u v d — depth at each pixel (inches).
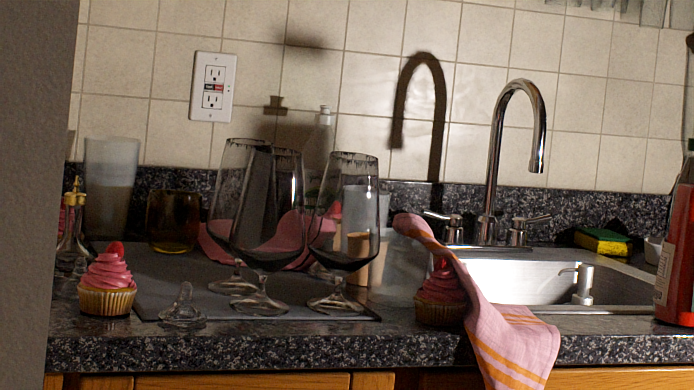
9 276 33.90
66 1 34.02
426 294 52.55
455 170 78.00
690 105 85.42
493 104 78.82
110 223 68.54
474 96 78.20
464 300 53.21
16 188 33.81
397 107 75.98
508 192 79.21
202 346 46.43
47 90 33.98
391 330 50.70
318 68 73.61
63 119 34.21
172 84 69.94
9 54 33.49
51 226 34.28
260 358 47.44
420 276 62.81
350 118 74.71
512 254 73.48
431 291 52.53
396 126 76.05
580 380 54.78
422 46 76.41
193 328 47.52
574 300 64.65
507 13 78.79
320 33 73.50
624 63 82.85
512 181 79.82
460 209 77.82
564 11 80.57
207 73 70.52
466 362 51.31
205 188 70.70
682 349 56.03
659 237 78.74
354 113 74.80
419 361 50.37
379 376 50.56
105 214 68.39
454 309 52.25
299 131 73.38
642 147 83.96
